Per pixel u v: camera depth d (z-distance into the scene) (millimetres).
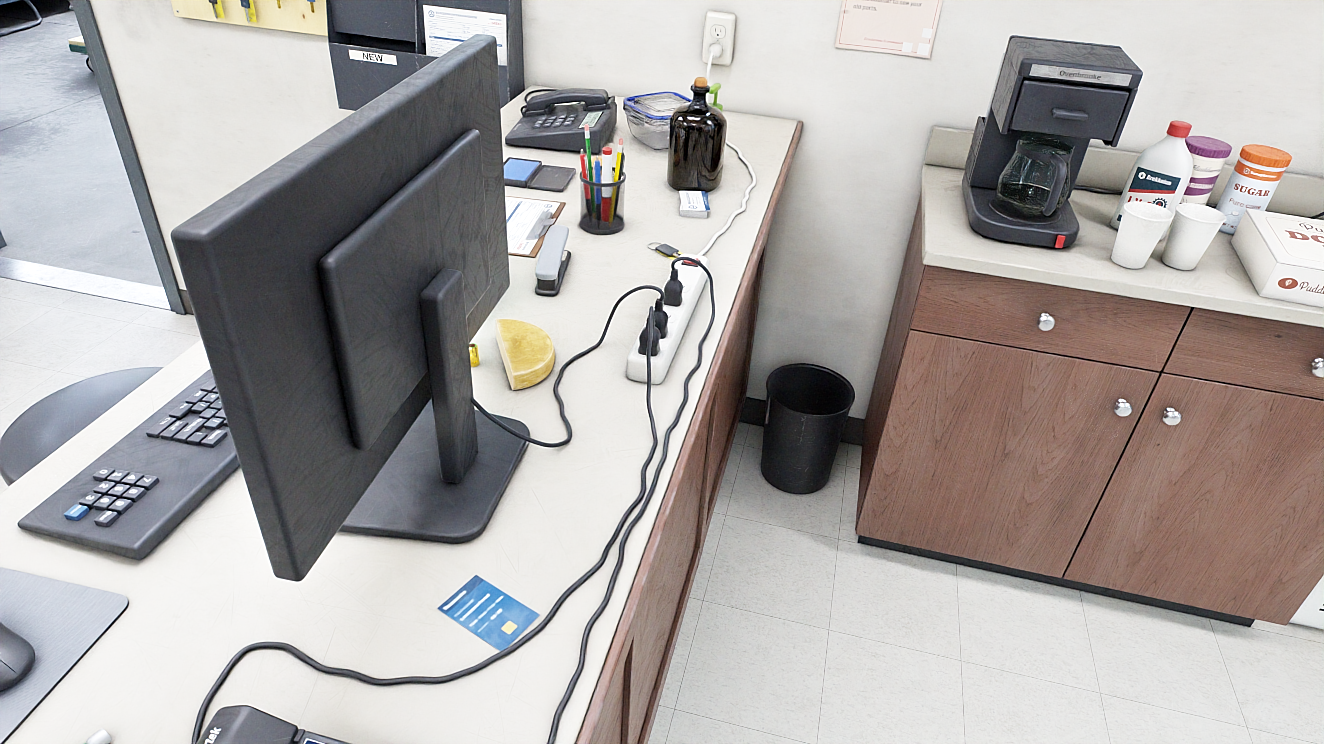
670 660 1786
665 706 1828
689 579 1900
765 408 2356
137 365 2719
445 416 897
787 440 2286
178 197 2701
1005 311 1721
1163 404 1749
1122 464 1850
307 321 660
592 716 745
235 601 825
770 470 2394
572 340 1232
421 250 808
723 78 2080
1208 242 1622
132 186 2717
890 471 2013
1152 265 1672
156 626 797
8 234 3377
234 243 559
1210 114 1866
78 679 748
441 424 905
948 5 1873
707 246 1485
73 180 3817
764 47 2016
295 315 643
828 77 2018
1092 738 1821
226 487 951
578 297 1333
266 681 756
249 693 746
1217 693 1931
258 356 604
